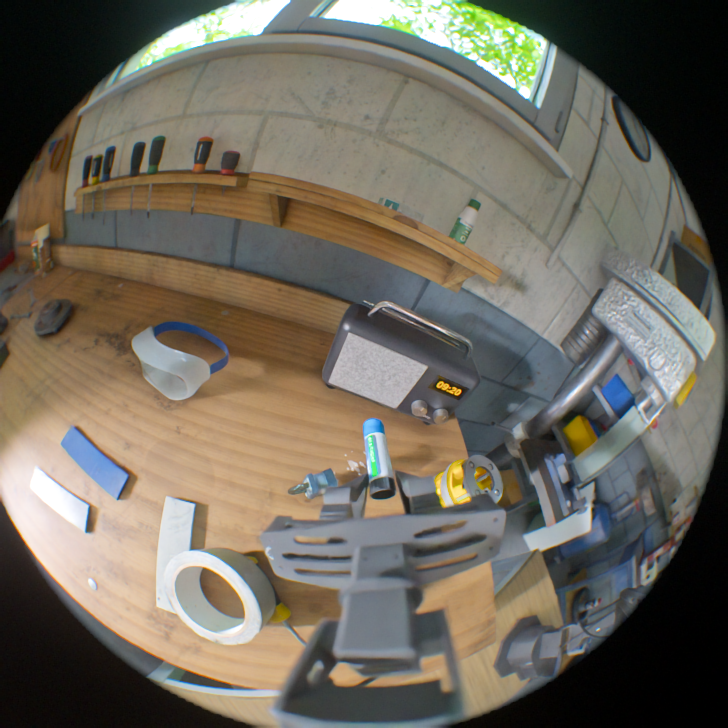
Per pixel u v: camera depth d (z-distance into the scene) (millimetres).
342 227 395
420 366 336
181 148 252
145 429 228
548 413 546
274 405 352
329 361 372
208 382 331
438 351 344
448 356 345
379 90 212
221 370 359
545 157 220
